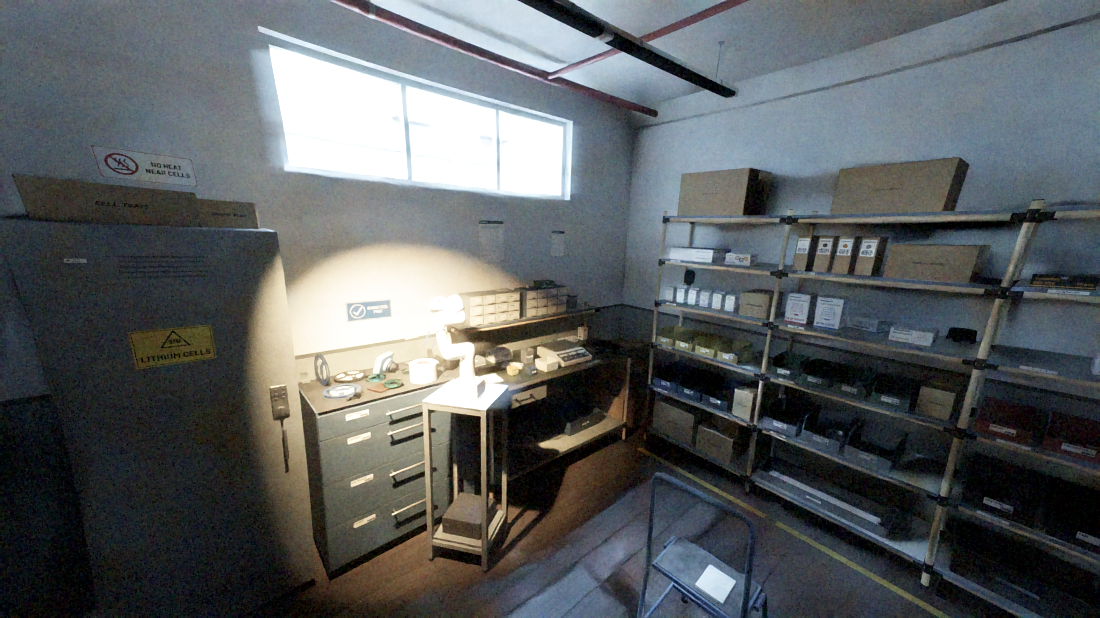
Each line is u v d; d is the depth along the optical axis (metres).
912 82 2.461
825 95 2.743
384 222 2.502
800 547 2.575
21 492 1.856
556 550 2.441
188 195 1.664
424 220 2.662
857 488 2.902
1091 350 2.166
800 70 2.767
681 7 2.065
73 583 2.010
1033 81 2.189
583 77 3.000
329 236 2.326
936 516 2.279
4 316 1.733
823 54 2.625
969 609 2.300
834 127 2.725
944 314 2.470
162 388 1.651
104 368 1.552
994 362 2.038
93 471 1.596
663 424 3.502
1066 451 1.962
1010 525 2.099
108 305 1.526
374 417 2.173
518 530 2.583
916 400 2.429
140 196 1.588
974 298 2.383
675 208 3.617
